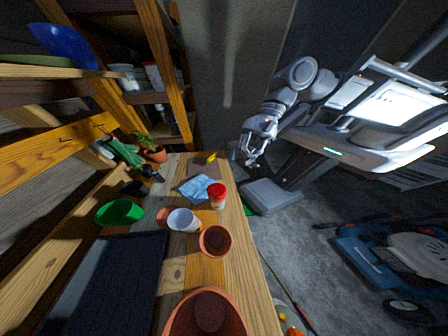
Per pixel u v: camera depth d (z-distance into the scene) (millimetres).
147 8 345
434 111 288
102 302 281
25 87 269
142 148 723
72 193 433
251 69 1140
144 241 385
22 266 251
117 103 488
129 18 463
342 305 715
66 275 317
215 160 743
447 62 1186
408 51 334
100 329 251
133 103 573
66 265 320
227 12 846
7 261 287
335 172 1658
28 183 333
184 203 499
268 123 244
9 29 329
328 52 1063
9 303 230
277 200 1074
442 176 1031
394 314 648
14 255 298
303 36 966
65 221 329
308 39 984
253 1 813
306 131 552
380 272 733
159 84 557
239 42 979
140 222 440
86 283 308
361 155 409
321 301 731
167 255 354
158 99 564
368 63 214
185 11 832
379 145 388
